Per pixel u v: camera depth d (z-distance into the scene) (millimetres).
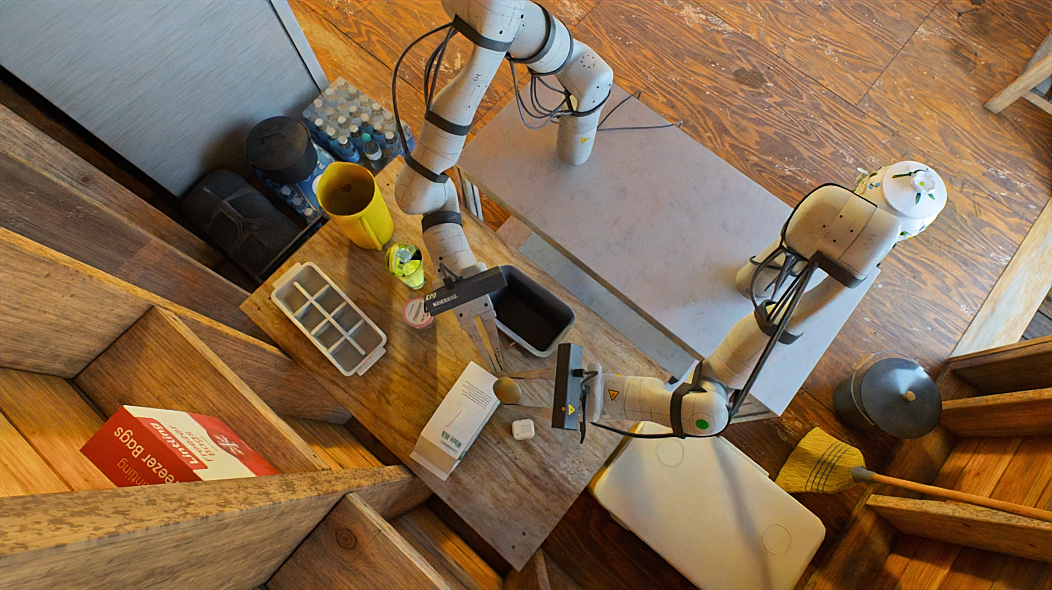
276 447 756
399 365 1291
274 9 1871
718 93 2456
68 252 1116
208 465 602
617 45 2522
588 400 829
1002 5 2617
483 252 1374
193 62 1748
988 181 2349
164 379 781
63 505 310
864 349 2134
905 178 1872
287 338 1306
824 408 2068
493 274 820
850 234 625
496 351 947
